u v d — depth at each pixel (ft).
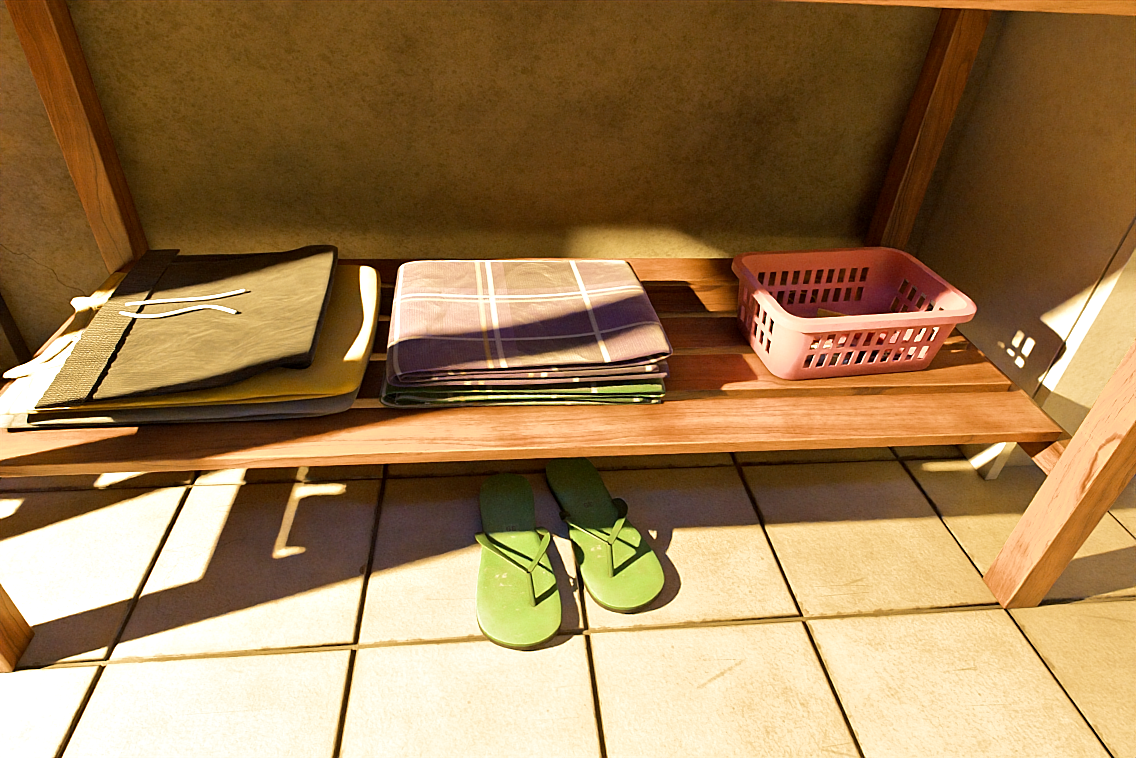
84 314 2.487
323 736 2.101
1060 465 2.322
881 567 2.739
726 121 3.155
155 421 2.134
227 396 2.104
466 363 2.210
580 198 3.304
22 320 3.385
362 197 3.194
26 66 2.740
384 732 2.119
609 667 2.330
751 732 2.173
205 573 2.566
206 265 2.672
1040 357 2.851
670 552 2.750
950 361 2.674
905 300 2.767
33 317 3.381
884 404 2.421
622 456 3.205
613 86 3.013
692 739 2.145
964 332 3.306
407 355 2.228
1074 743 2.193
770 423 2.302
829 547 2.811
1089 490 2.224
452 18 2.793
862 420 2.340
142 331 2.276
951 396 2.481
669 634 2.445
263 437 2.127
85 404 2.047
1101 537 2.930
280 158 3.052
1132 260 2.456
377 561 2.648
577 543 2.709
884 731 2.195
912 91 3.159
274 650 2.342
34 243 3.165
